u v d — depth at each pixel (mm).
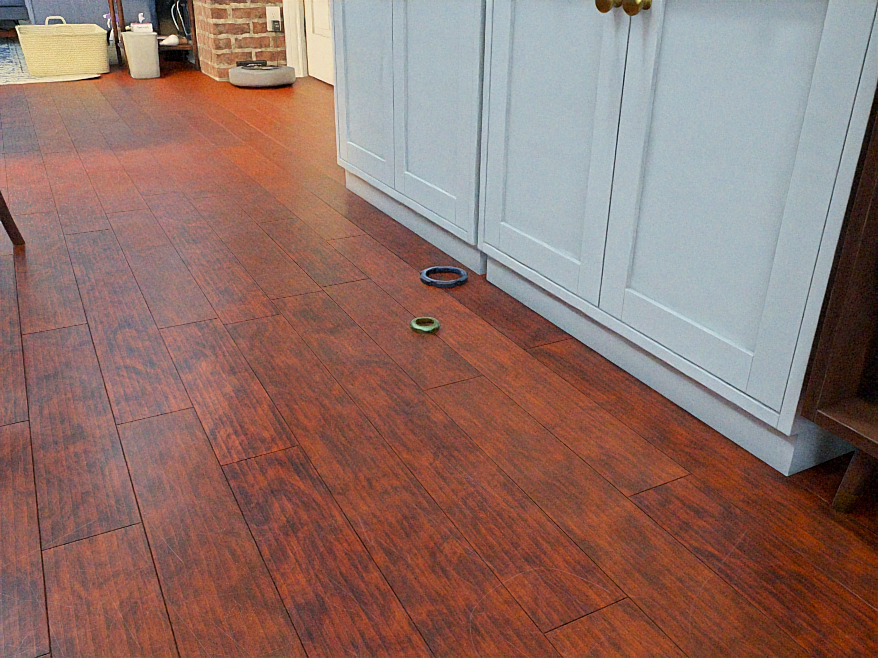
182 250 1740
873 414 880
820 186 855
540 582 828
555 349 1320
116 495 953
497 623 776
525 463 1022
